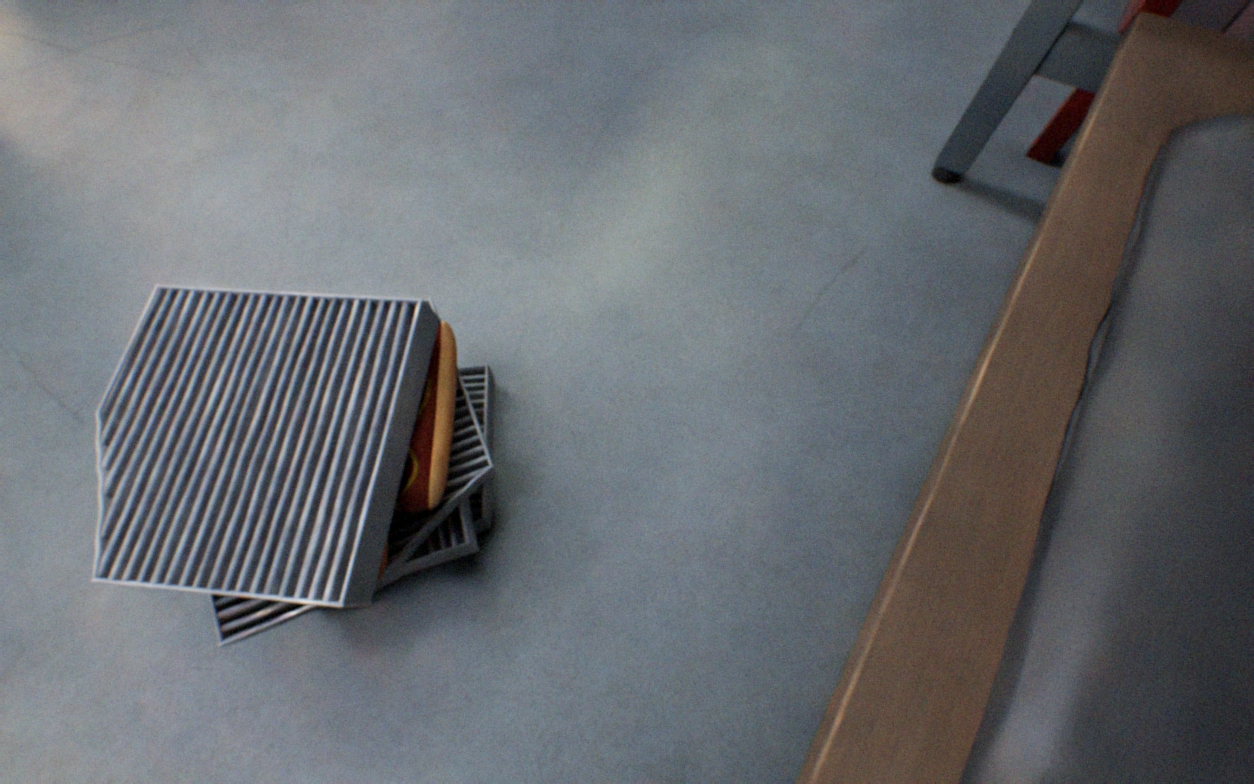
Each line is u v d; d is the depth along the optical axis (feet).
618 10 2.921
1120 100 1.448
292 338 1.177
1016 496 0.902
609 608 1.414
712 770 1.242
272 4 2.901
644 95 2.542
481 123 2.426
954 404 1.728
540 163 2.294
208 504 1.060
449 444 1.243
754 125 2.435
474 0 2.957
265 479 1.057
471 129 2.404
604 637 1.379
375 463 1.078
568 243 2.063
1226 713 0.642
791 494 1.574
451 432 1.256
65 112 2.418
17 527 1.508
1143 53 1.557
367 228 2.095
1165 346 0.931
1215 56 1.549
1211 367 0.885
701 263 2.018
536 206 2.163
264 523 1.024
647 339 1.844
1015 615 0.774
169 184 2.203
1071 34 1.717
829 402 1.728
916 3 2.969
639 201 2.182
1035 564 0.805
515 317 1.886
